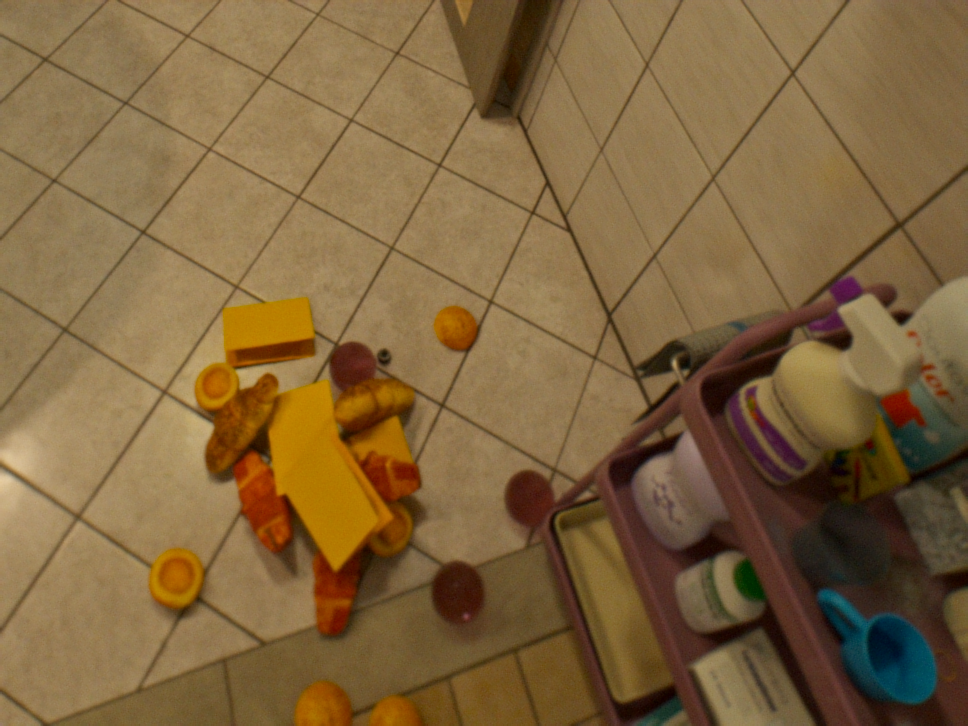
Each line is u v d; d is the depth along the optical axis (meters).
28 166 1.686
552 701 1.251
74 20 1.920
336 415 1.367
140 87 1.831
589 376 1.556
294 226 1.671
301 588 1.302
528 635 1.298
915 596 0.781
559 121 1.702
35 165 1.688
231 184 1.711
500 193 1.770
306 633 1.267
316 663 1.246
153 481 1.368
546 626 1.308
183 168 1.721
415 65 1.953
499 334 1.584
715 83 1.207
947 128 0.860
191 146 1.755
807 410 0.739
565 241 1.719
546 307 1.627
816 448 0.757
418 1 2.076
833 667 0.739
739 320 1.007
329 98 1.869
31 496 1.336
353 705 1.221
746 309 1.221
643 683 1.202
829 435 0.728
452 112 1.884
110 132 1.753
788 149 1.086
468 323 1.555
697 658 0.982
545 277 1.665
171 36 1.924
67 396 1.432
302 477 1.309
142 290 1.558
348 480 1.273
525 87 1.805
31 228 1.606
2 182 1.657
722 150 1.216
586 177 1.632
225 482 1.379
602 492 1.065
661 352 1.032
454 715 1.227
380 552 1.313
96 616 1.251
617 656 1.220
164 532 1.326
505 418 1.492
